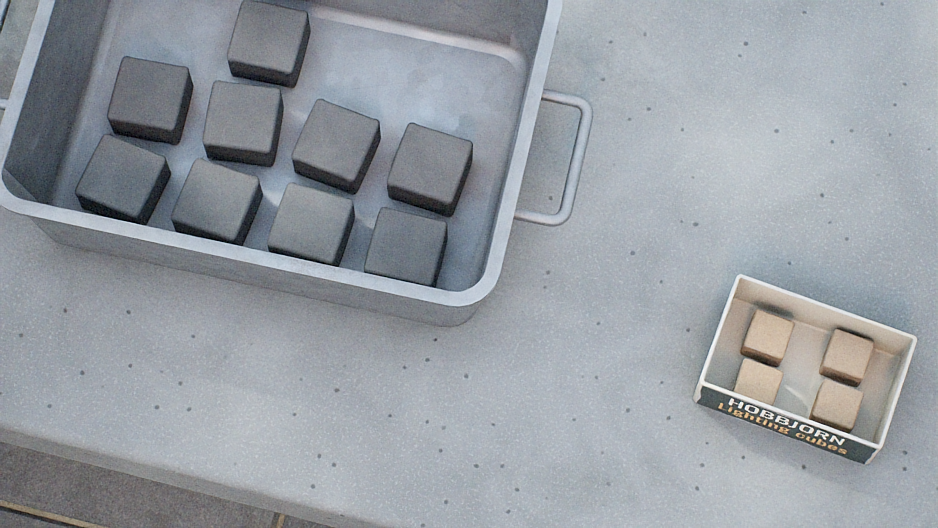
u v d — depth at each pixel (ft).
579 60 4.722
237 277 4.487
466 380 4.491
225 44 4.719
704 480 4.427
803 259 4.579
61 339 4.515
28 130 4.388
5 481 5.959
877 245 4.590
